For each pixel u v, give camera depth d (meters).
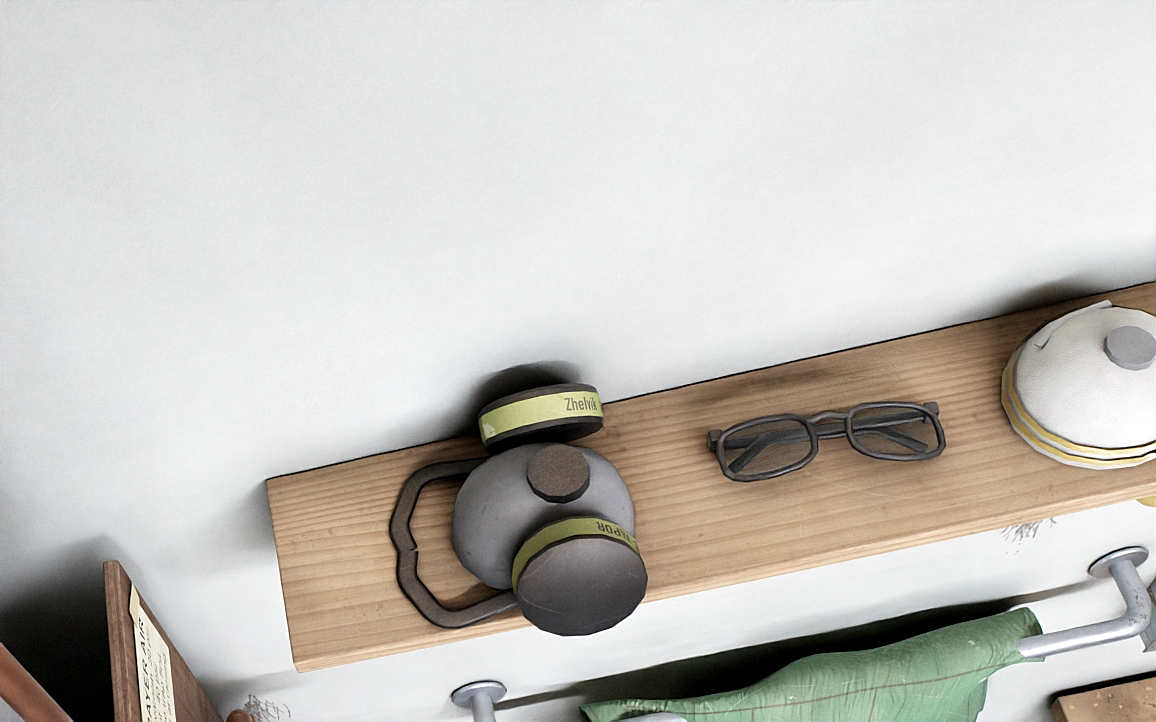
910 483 0.831
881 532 0.820
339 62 0.646
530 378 0.887
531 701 1.372
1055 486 0.804
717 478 0.868
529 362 0.871
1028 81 0.691
